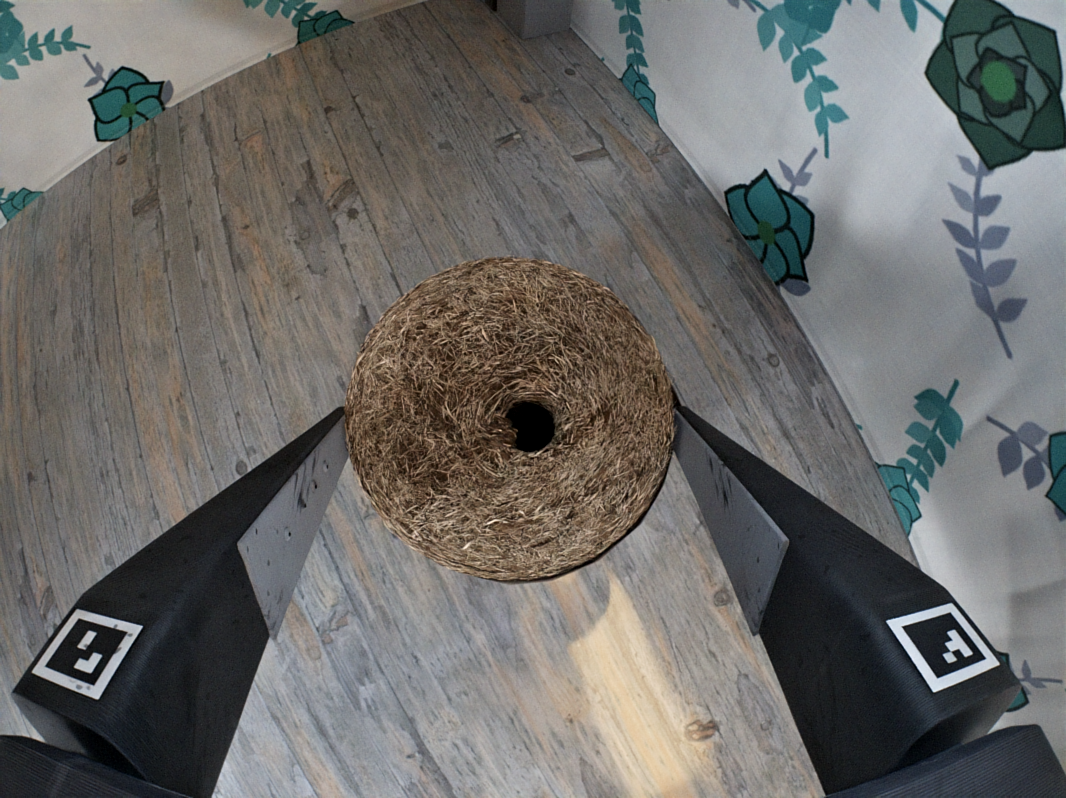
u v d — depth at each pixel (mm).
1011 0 73
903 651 53
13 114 187
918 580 65
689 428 136
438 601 207
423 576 209
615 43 270
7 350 222
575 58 292
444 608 206
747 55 189
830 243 204
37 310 230
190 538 76
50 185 254
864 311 202
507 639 204
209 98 276
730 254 257
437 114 273
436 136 268
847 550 76
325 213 252
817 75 162
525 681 200
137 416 218
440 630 204
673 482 225
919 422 193
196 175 258
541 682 200
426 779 185
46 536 197
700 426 135
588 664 203
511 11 284
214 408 222
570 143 271
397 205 255
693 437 132
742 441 231
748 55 188
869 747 51
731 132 228
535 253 251
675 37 223
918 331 176
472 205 256
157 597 60
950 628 54
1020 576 152
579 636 206
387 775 184
